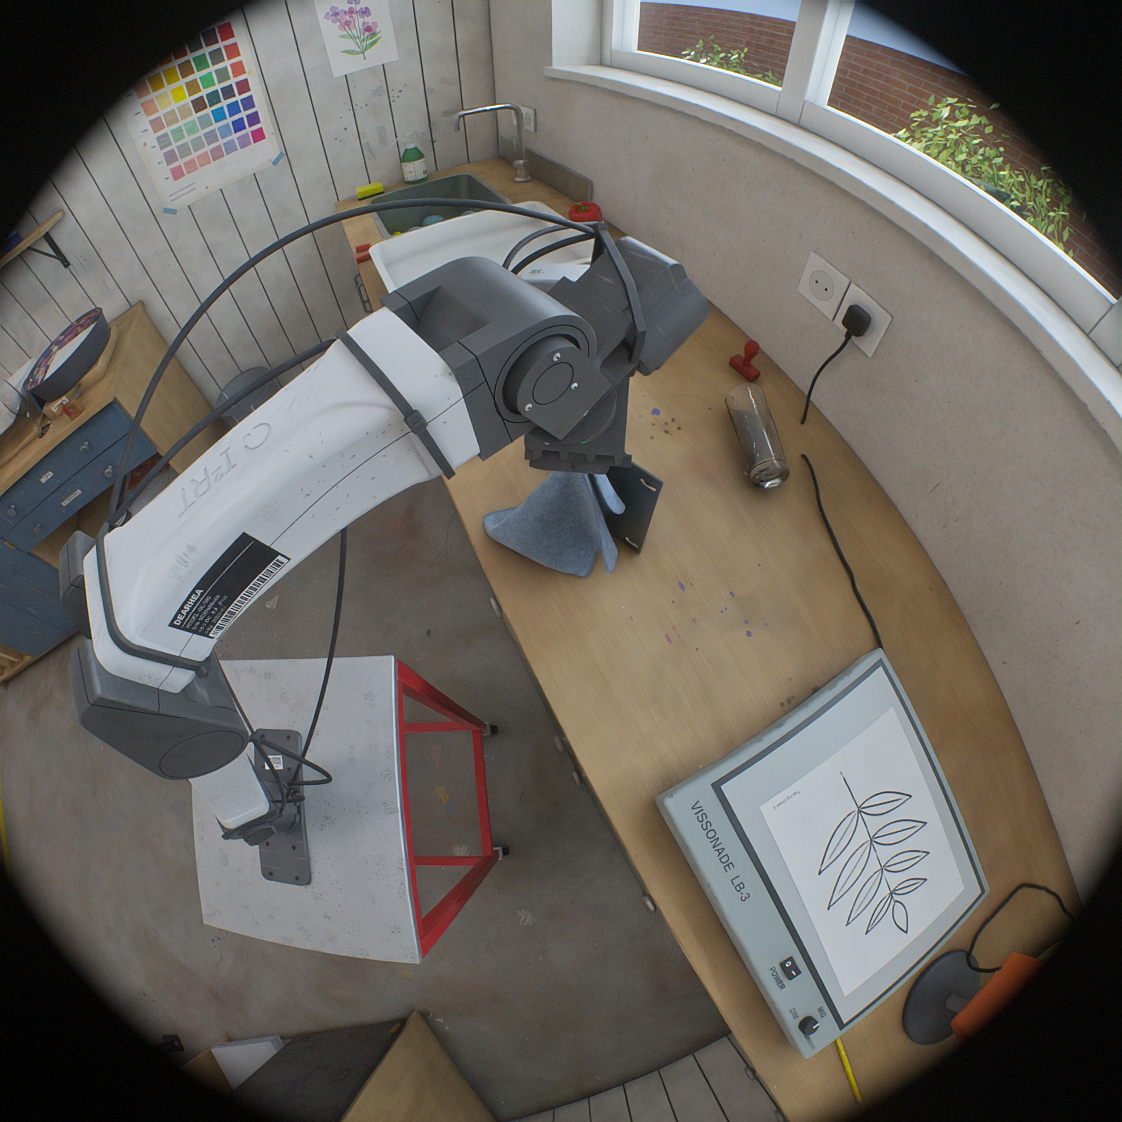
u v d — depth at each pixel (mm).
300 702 525
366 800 477
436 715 1374
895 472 614
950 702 497
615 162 836
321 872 434
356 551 1608
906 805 399
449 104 1042
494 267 182
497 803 1262
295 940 388
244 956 960
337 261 1405
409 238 877
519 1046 895
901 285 446
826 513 626
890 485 635
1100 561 300
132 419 956
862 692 463
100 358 834
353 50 736
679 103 544
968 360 405
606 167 874
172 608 140
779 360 757
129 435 143
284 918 400
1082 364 249
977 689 501
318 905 414
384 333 165
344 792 480
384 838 459
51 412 792
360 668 546
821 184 460
